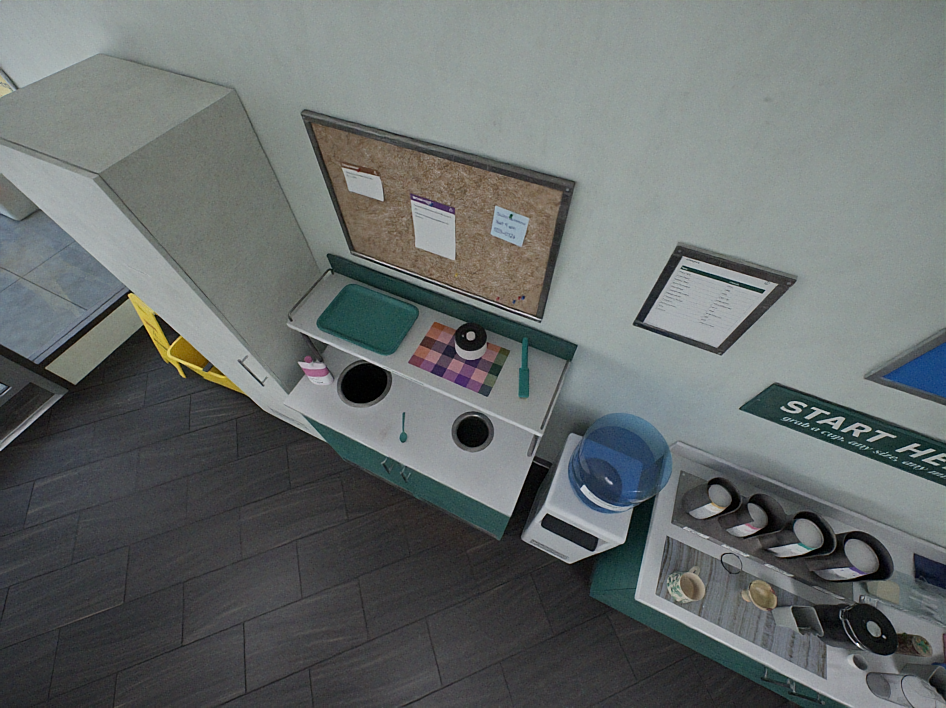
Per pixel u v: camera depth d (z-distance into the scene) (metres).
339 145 1.160
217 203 1.261
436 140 1.020
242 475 2.526
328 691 1.953
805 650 1.321
